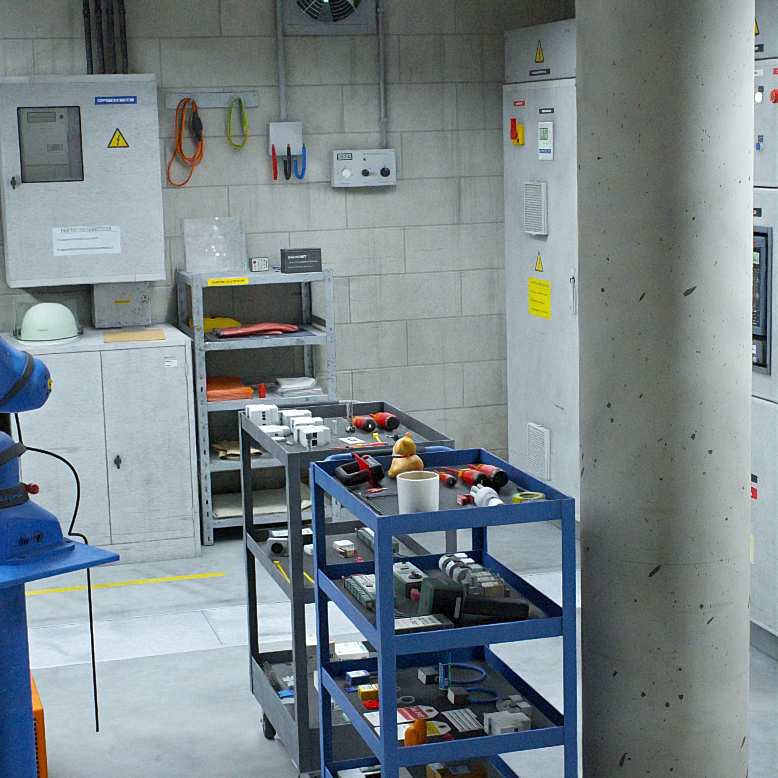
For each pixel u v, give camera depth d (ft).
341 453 12.243
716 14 9.785
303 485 22.468
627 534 10.345
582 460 10.650
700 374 10.100
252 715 14.986
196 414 22.286
